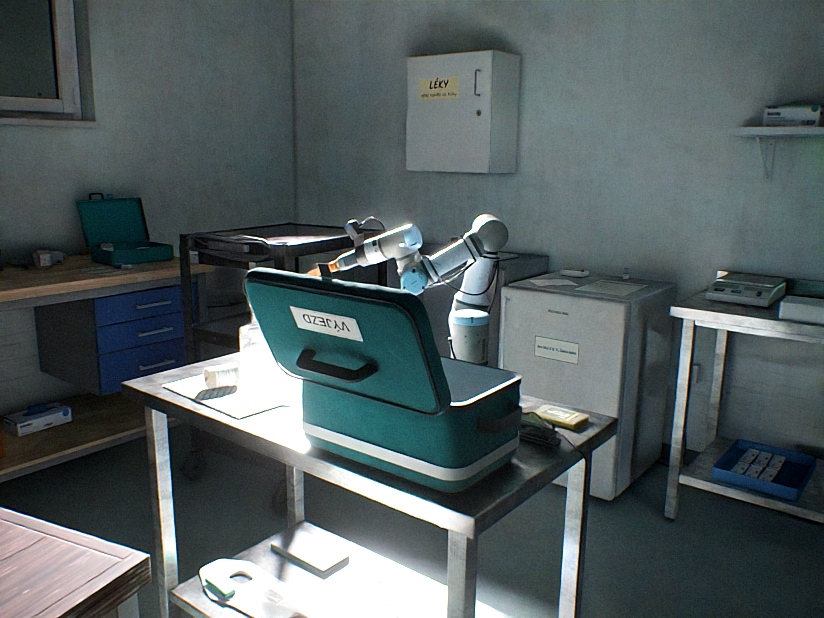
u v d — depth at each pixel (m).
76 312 3.039
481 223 1.671
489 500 1.235
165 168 3.842
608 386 2.756
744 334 3.018
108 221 3.416
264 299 1.257
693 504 2.898
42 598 0.944
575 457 1.467
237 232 3.014
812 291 2.799
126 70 3.589
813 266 2.812
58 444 2.976
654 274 3.221
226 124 4.109
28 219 3.318
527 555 2.518
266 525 2.701
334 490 2.990
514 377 1.364
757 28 2.799
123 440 3.122
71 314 3.071
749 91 2.855
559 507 2.866
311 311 1.189
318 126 4.380
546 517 2.786
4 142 3.187
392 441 1.286
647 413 3.032
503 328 2.965
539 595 2.288
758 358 2.998
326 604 1.902
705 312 2.505
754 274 2.925
